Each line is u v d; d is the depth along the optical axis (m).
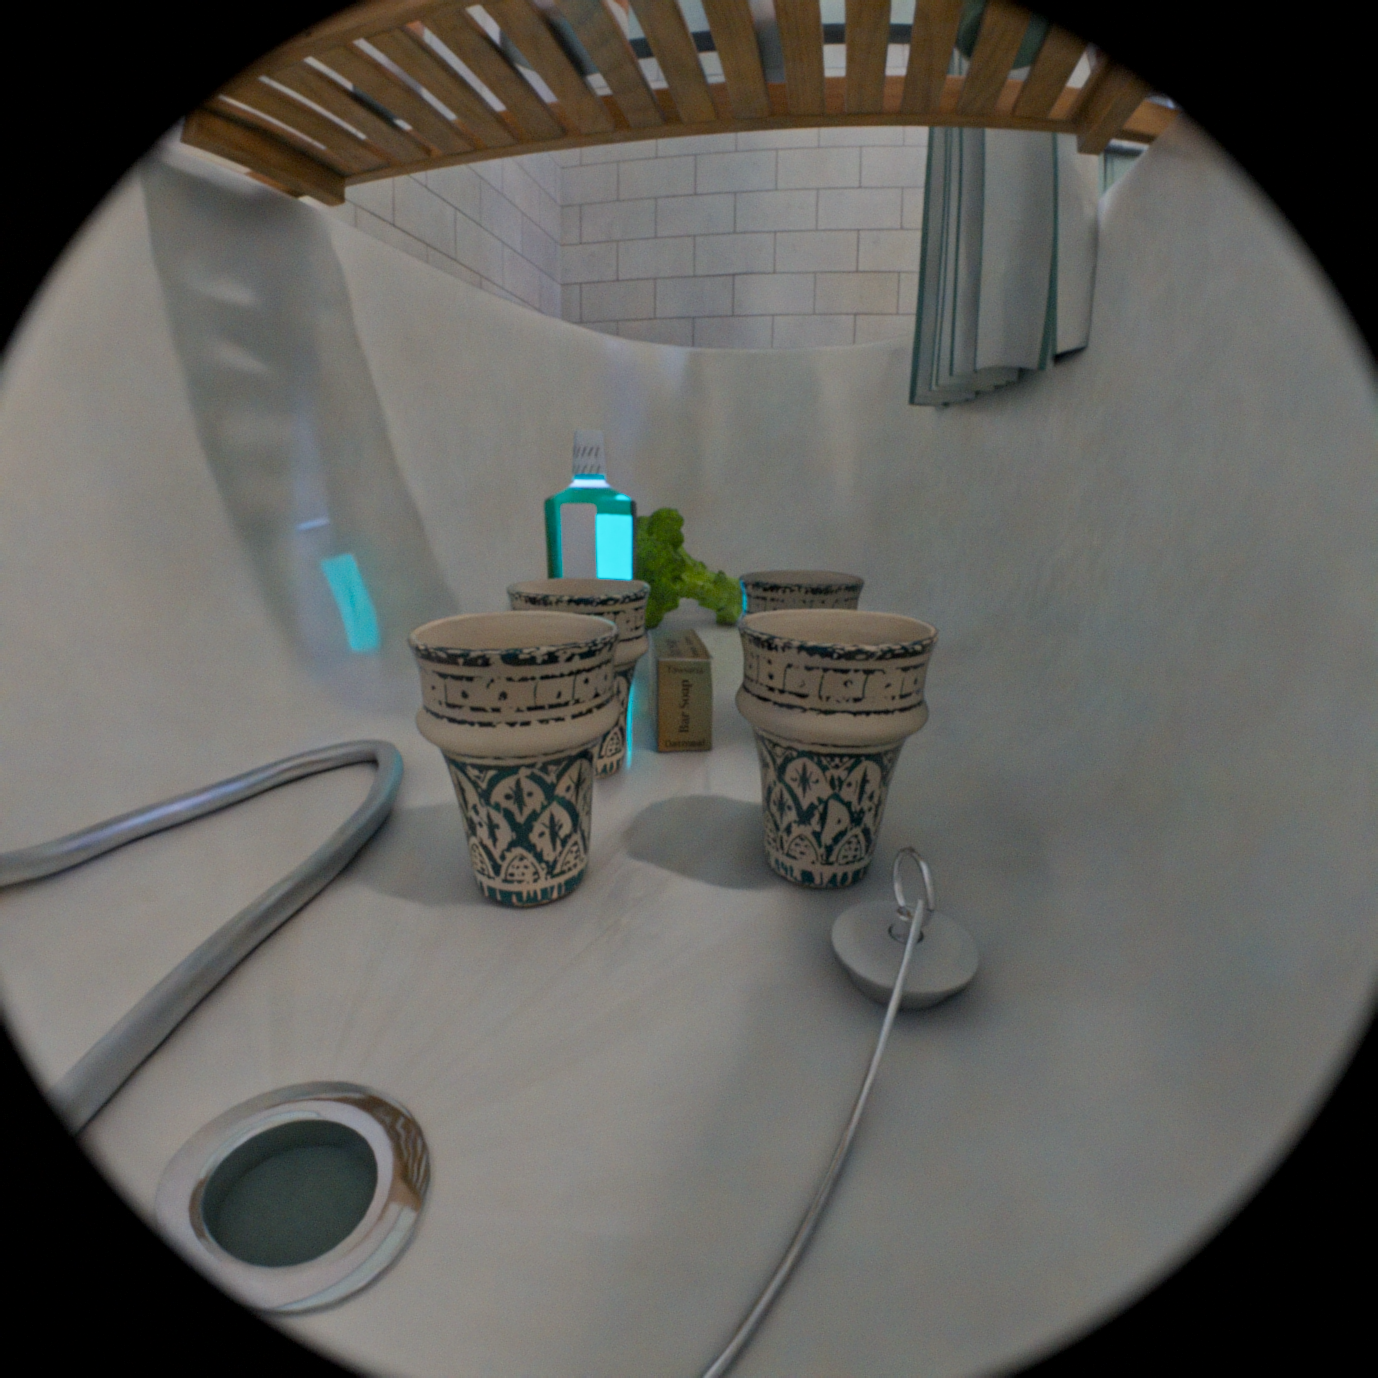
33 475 0.286
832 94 0.384
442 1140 0.160
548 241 1.181
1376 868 0.128
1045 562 0.493
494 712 0.221
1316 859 0.154
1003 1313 0.112
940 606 0.754
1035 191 0.513
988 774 0.386
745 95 0.370
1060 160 0.440
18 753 0.268
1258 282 0.233
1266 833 0.182
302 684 0.471
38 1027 0.173
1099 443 0.417
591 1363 0.109
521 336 0.827
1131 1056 0.170
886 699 0.238
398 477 0.617
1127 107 0.293
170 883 0.262
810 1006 0.210
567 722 0.231
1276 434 0.221
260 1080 0.172
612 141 0.429
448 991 0.214
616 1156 0.158
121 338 0.335
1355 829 0.142
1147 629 0.315
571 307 1.265
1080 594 0.415
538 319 0.863
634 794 0.361
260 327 0.446
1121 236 0.394
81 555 0.318
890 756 0.255
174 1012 0.182
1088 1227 0.127
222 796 0.324
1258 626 0.219
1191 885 0.208
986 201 0.537
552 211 1.182
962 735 0.453
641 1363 0.110
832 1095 0.176
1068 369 0.490
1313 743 0.172
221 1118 0.156
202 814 0.317
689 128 0.411
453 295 0.694
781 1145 0.161
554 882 0.259
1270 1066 0.131
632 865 0.292
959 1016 0.204
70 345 0.300
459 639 0.270
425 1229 0.136
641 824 0.329
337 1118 0.161
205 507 0.407
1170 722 0.270
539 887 0.256
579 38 0.310
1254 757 0.203
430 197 0.815
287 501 0.481
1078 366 0.468
